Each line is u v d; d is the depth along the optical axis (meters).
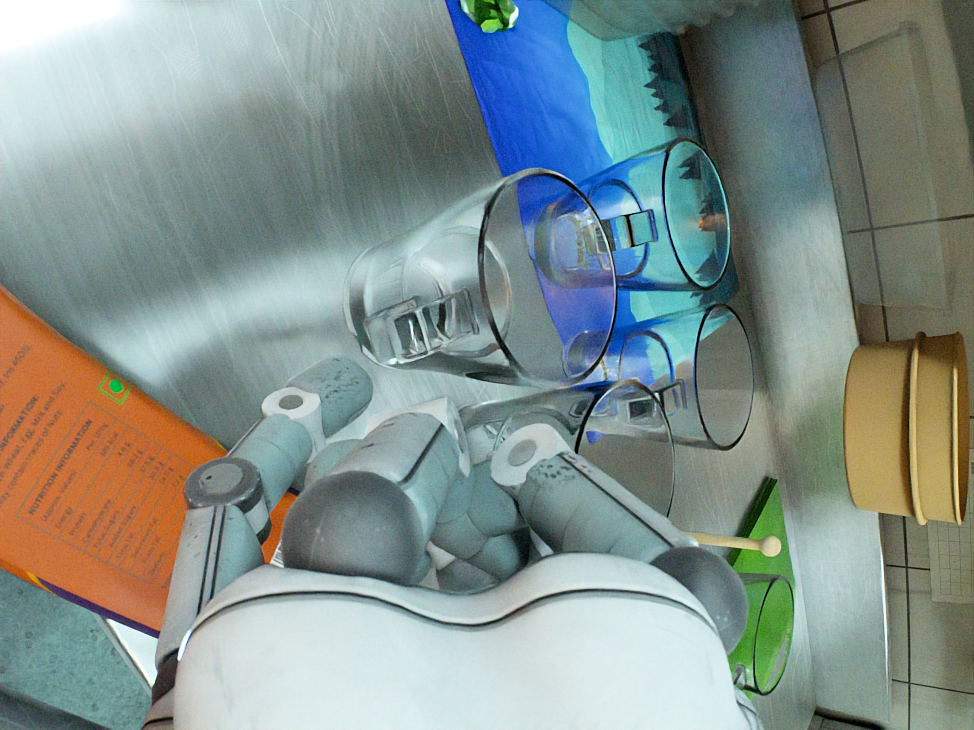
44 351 0.161
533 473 0.128
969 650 0.651
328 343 0.261
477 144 0.332
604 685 0.065
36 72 0.177
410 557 0.079
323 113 0.261
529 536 0.148
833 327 0.576
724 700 0.072
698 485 0.515
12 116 0.172
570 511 0.114
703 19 0.523
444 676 0.067
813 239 0.552
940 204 0.497
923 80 0.463
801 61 0.490
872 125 0.504
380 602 0.071
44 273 0.181
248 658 0.065
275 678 0.063
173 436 0.189
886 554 0.673
